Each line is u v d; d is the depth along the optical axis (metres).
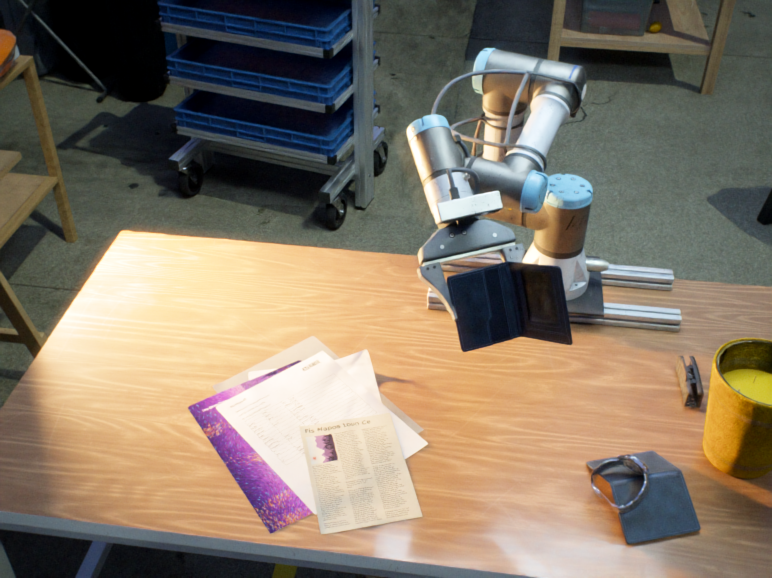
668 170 3.475
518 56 1.427
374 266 1.764
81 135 3.658
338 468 1.349
